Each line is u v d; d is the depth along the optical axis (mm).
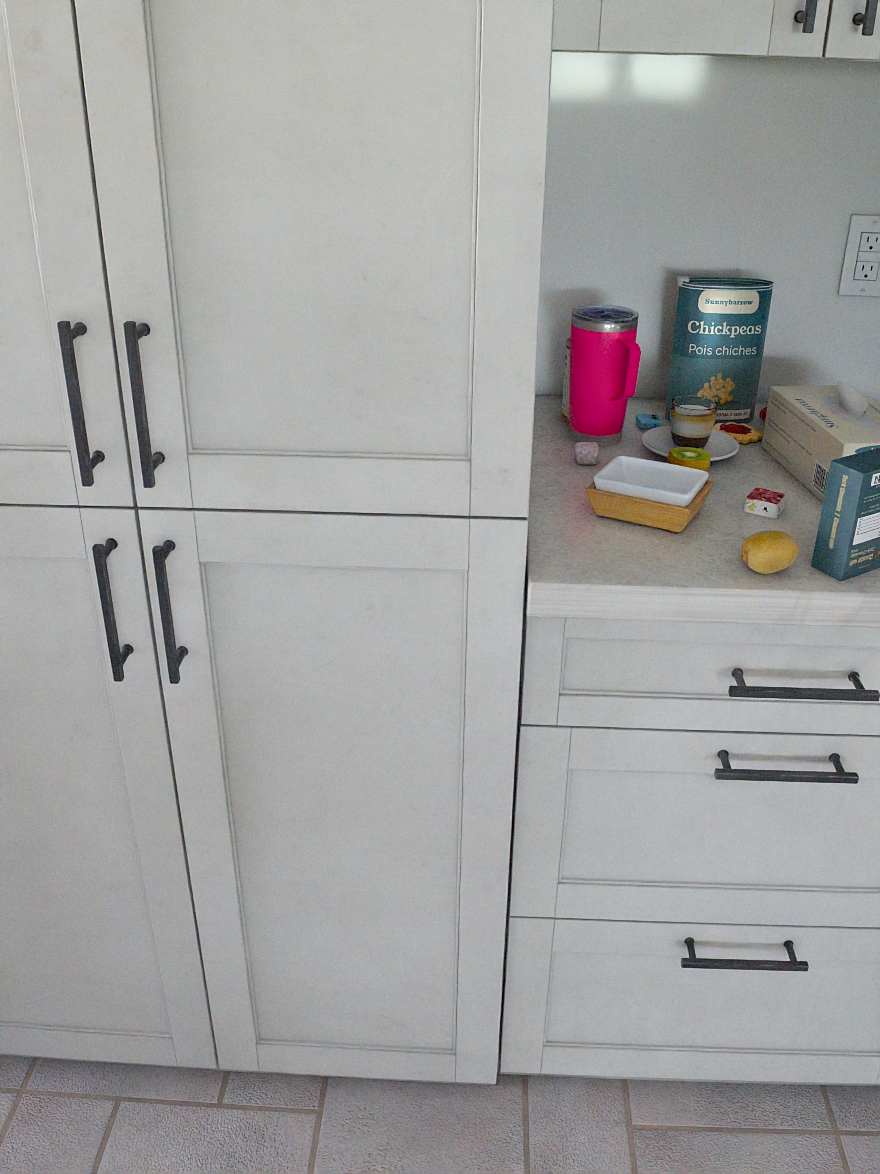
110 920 1340
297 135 884
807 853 1255
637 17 1065
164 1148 1460
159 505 1047
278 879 1290
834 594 1042
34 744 1210
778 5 1051
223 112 878
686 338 1438
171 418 1003
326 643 1124
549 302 1536
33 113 877
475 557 1057
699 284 1401
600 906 1301
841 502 1037
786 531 1170
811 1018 1393
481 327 947
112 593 1099
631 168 1442
